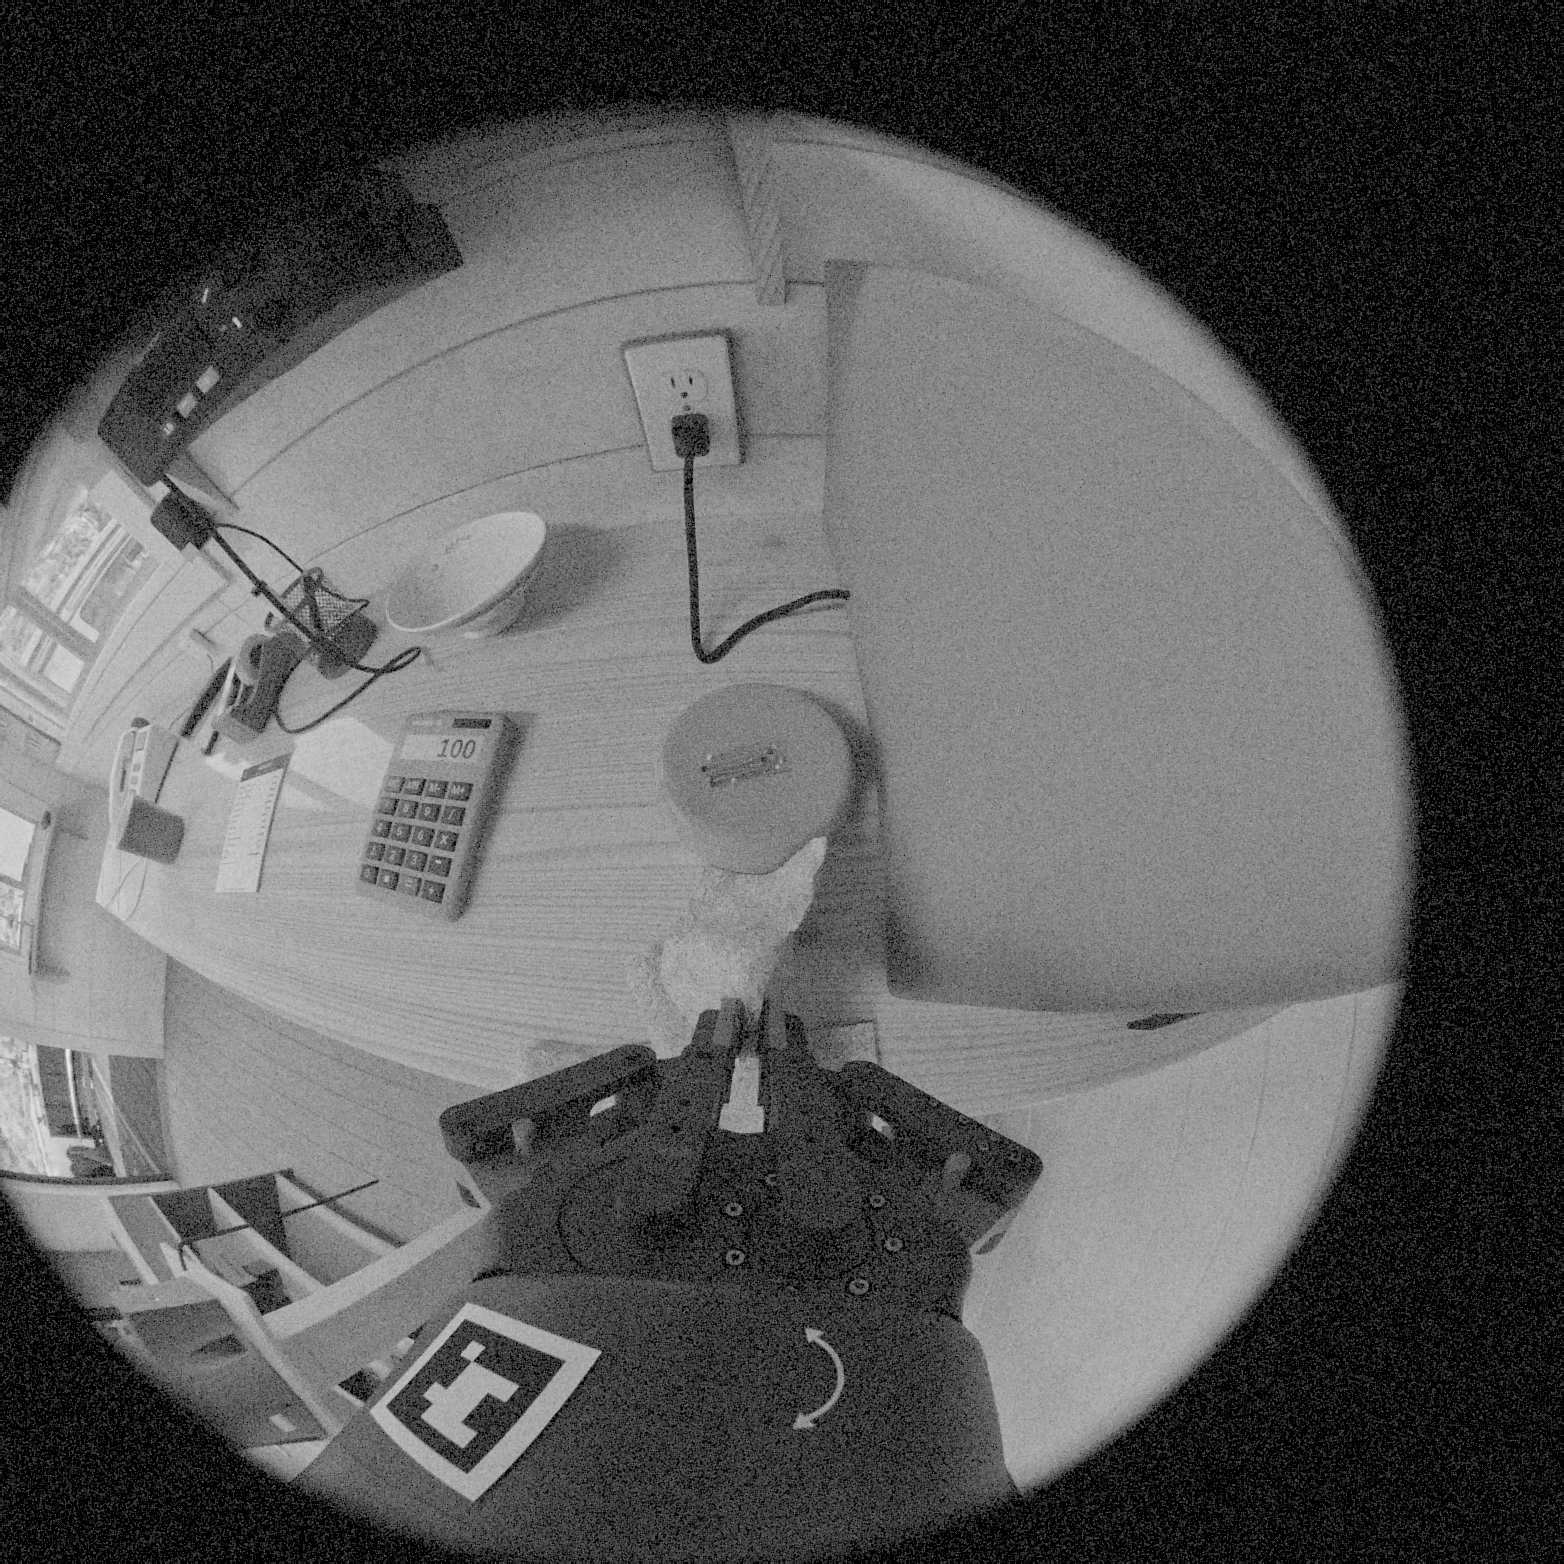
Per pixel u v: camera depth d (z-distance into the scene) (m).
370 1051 0.251
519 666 0.322
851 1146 0.094
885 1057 0.201
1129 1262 0.188
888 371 0.104
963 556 0.104
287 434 0.193
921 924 0.165
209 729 0.443
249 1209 0.797
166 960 1.552
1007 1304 0.388
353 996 0.265
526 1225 0.054
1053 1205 0.429
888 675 0.201
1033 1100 0.173
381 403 0.201
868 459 0.165
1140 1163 0.278
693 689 0.286
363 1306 0.297
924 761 0.163
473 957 0.258
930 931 0.155
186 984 1.463
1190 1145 0.200
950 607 0.122
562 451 0.283
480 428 0.250
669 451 0.267
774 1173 0.068
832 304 0.119
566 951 0.249
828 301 0.121
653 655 0.301
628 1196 0.055
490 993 0.249
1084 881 0.067
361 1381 0.398
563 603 0.337
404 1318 0.335
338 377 0.160
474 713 0.290
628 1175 0.060
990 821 0.111
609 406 0.242
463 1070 0.237
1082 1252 0.295
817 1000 0.217
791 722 0.232
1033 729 0.085
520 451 0.279
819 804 0.215
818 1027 0.213
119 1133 1.313
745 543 0.325
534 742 0.296
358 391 0.182
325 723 0.359
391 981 0.263
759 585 0.307
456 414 0.232
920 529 0.130
